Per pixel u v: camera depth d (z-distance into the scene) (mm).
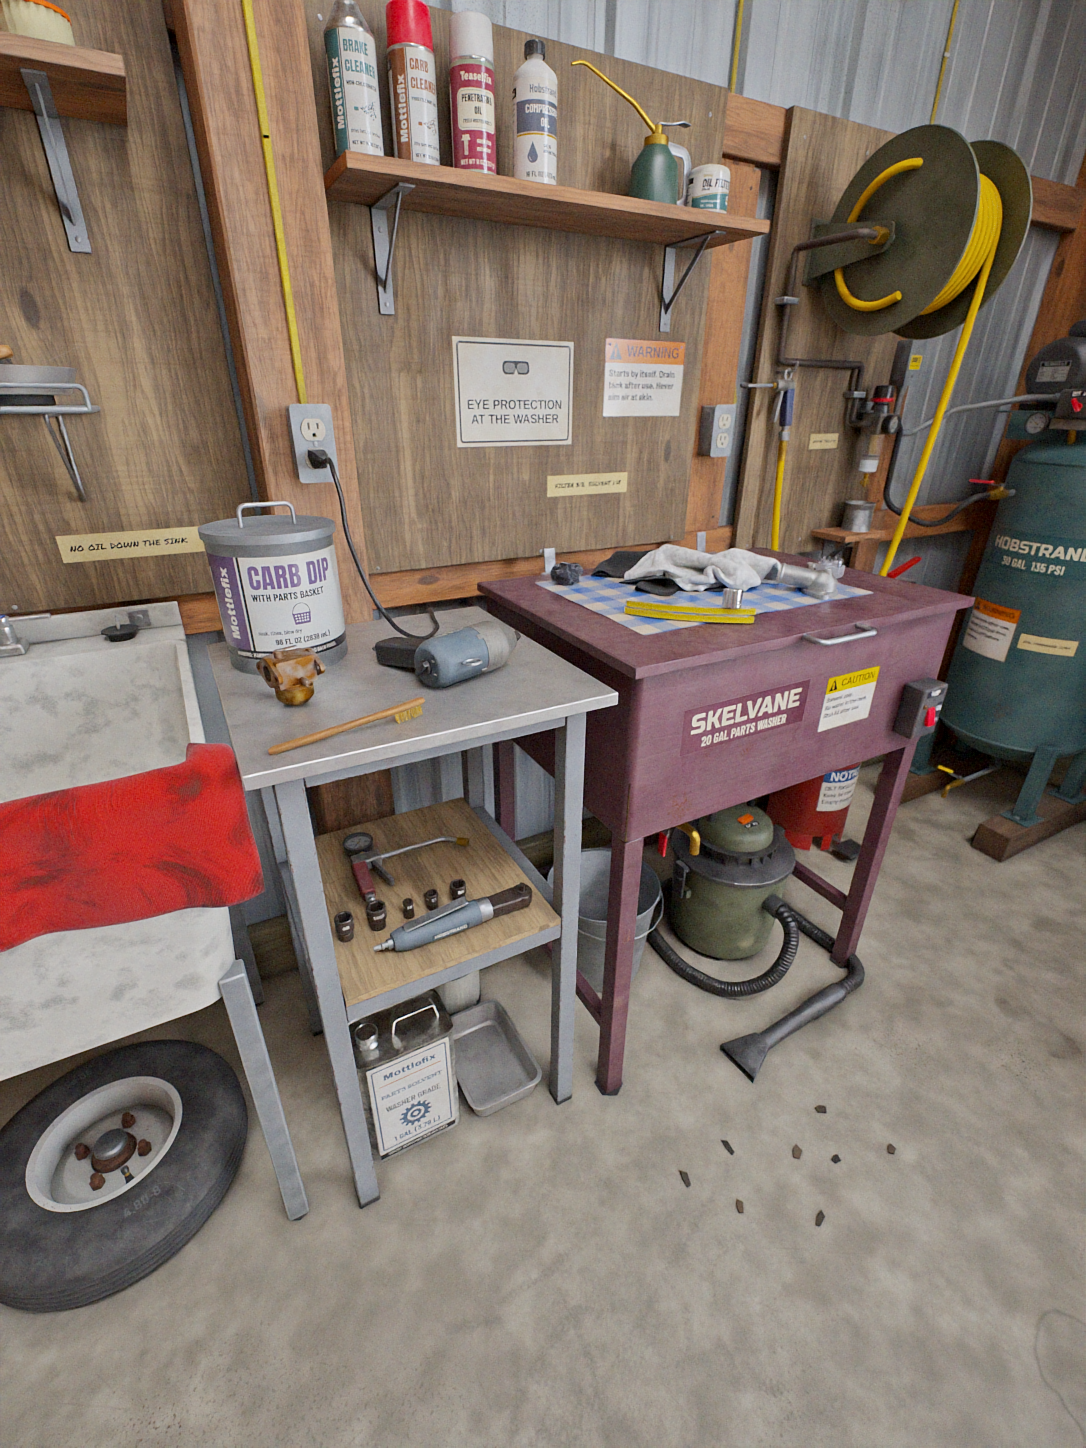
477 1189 1126
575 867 1019
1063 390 1617
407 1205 1103
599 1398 890
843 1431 863
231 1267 1023
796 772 1149
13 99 793
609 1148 1189
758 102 1271
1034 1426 868
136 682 1052
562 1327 959
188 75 846
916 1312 976
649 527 1523
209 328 995
